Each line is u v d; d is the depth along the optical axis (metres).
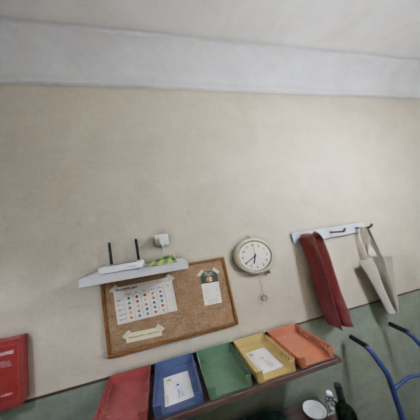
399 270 1.365
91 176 1.083
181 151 1.231
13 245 0.936
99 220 1.040
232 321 1.050
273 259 1.191
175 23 1.095
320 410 0.954
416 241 1.457
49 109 1.121
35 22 0.992
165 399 0.758
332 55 1.445
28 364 0.848
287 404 1.021
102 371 0.895
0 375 0.783
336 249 1.299
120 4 0.974
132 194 1.107
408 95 1.821
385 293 1.184
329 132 1.530
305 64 1.485
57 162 1.064
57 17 0.990
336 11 1.154
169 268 0.866
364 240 1.287
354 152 1.536
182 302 1.021
